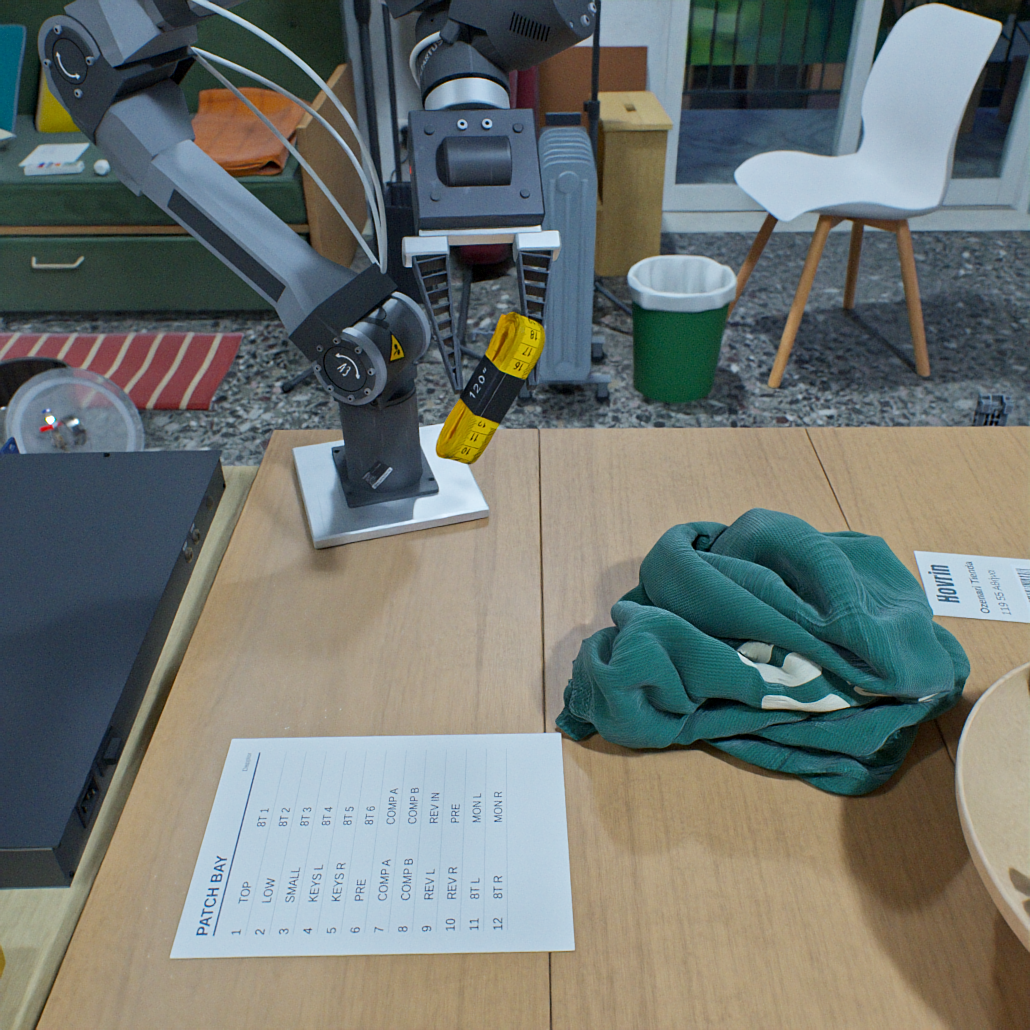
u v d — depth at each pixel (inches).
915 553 30.86
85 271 114.08
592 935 20.66
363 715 25.67
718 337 98.05
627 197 121.90
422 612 28.91
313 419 98.85
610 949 20.40
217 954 20.28
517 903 21.16
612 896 21.38
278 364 108.56
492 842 22.40
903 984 19.75
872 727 23.09
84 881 23.58
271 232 30.09
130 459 35.70
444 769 24.10
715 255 133.29
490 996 19.62
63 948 22.22
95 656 27.48
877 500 33.30
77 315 119.37
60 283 114.95
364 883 21.58
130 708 27.38
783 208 97.32
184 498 33.68
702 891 21.46
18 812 23.25
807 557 23.91
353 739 24.89
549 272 23.73
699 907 21.16
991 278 126.20
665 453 35.80
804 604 23.52
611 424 97.59
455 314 118.72
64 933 22.50
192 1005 19.52
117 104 28.53
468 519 32.37
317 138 110.75
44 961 21.96
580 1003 19.49
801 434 36.78
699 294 93.08
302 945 20.42
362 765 24.22
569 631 28.19
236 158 109.68
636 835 22.64
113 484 34.40
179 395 102.25
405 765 24.21
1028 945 17.64
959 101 92.69
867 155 107.21
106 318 118.61
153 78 29.61
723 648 23.26
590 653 24.30
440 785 23.71
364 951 20.31
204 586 32.41
